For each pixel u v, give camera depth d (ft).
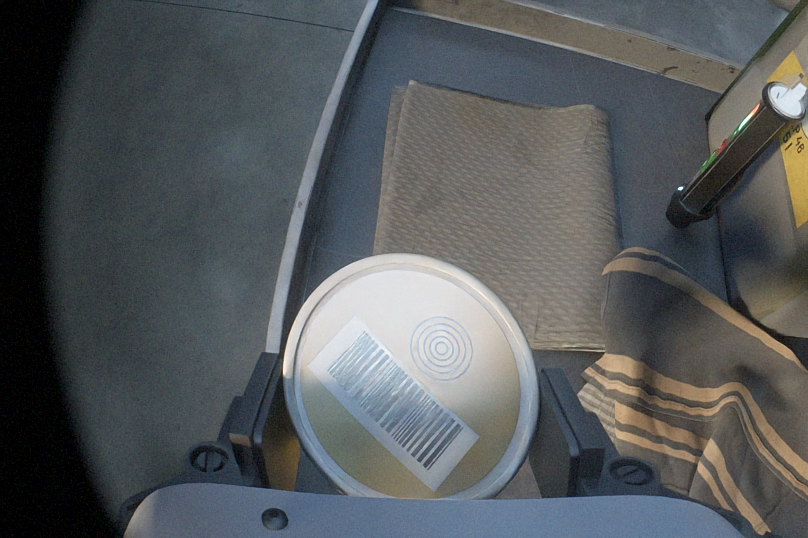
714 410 1.131
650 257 1.117
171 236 2.901
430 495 0.384
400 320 0.426
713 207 1.265
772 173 1.218
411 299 0.438
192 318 2.793
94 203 2.542
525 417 0.452
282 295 0.766
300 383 0.362
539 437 0.468
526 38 1.405
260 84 3.767
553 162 1.236
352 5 4.562
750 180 1.288
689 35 6.593
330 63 4.200
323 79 4.104
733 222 1.322
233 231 3.212
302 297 0.868
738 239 1.291
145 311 2.580
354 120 1.068
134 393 2.304
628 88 1.484
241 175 3.403
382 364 0.405
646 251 1.126
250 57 3.800
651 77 1.545
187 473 0.226
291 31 4.115
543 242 1.139
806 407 1.240
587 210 1.191
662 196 1.367
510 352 0.466
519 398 0.455
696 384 1.164
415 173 1.073
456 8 1.294
